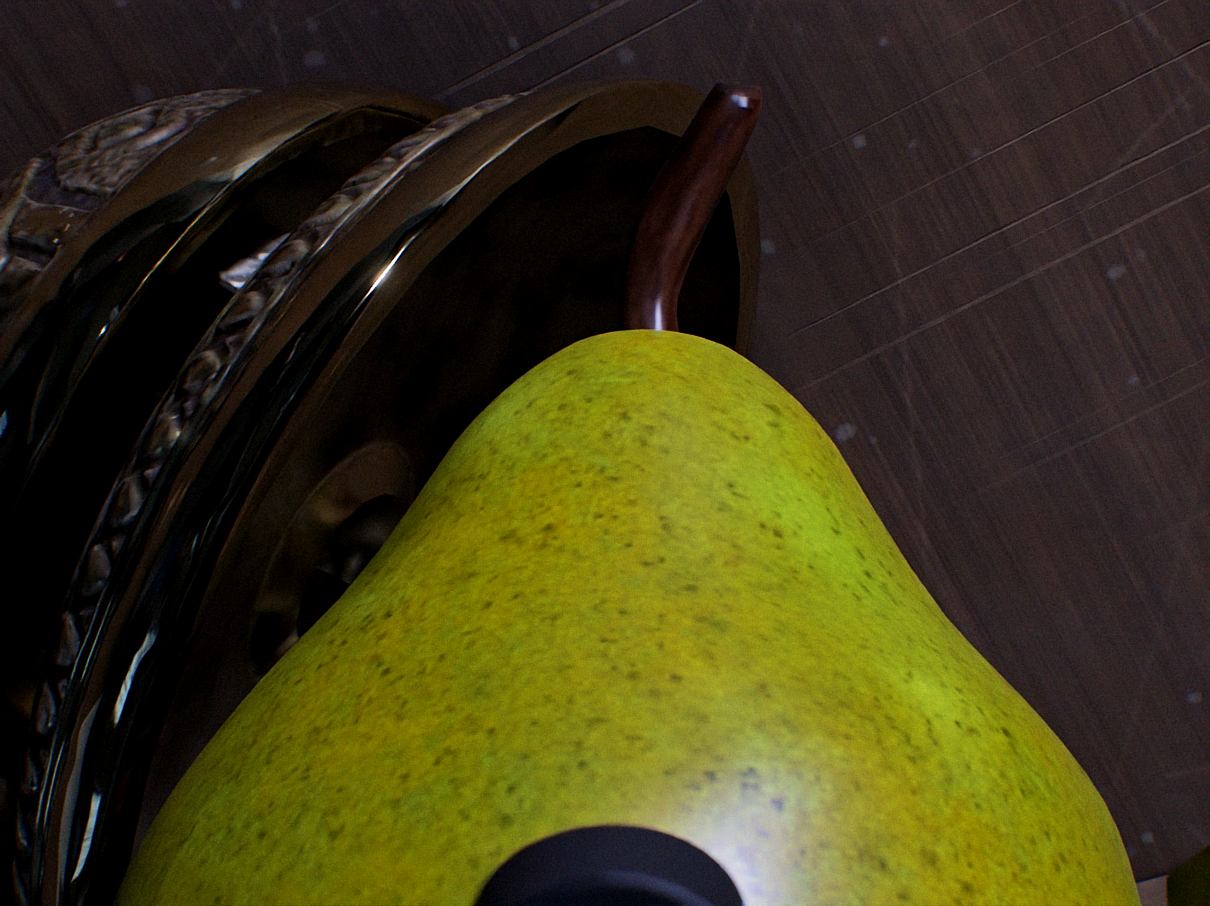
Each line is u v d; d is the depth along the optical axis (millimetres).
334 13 290
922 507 313
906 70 294
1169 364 307
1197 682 322
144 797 252
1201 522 315
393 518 260
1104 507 314
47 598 273
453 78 293
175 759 254
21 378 234
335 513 259
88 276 236
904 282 303
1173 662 321
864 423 309
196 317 254
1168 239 302
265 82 292
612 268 283
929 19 292
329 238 228
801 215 299
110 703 218
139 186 241
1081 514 314
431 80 293
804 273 302
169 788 255
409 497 274
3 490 232
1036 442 310
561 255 278
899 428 309
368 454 262
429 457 274
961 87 295
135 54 290
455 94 293
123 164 247
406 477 272
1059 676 321
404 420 266
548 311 281
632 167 269
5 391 234
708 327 290
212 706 256
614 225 278
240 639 256
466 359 271
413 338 260
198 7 289
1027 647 320
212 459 218
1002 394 308
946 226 301
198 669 251
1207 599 318
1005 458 311
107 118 261
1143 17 293
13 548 234
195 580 215
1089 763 326
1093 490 313
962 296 304
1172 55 294
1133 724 324
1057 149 298
